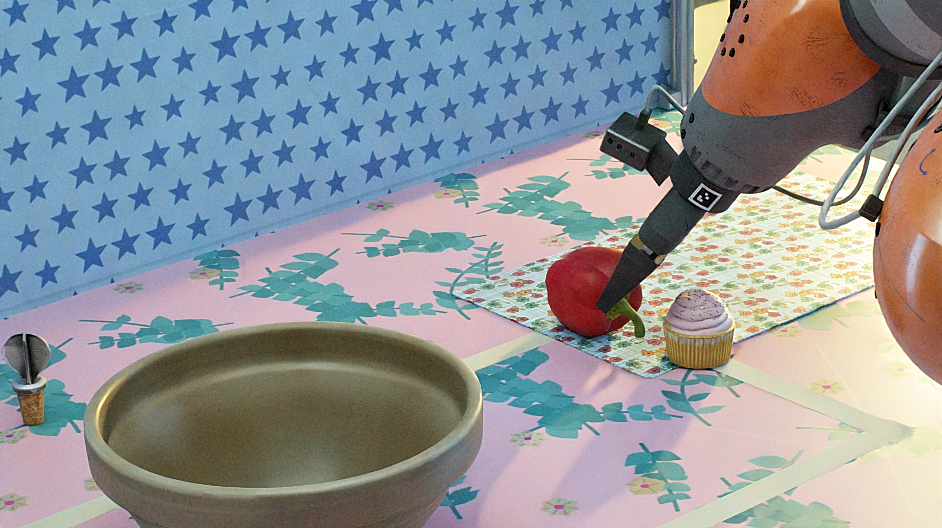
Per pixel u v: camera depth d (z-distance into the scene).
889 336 2.050
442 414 1.733
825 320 2.087
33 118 2.120
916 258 1.185
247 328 1.796
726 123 1.876
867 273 2.178
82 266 2.198
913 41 1.684
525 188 2.424
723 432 1.889
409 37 2.384
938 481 1.799
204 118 2.244
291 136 2.319
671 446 1.869
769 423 1.901
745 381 1.975
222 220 2.291
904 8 1.665
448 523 1.764
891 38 1.695
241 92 2.265
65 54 2.124
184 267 2.256
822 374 1.983
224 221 2.293
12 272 2.150
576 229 2.312
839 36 1.804
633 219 2.332
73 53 2.129
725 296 2.140
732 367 2.002
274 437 1.795
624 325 2.088
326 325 1.796
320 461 1.790
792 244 2.251
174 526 1.575
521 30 2.483
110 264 2.219
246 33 2.249
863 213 1.238
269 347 1.801
